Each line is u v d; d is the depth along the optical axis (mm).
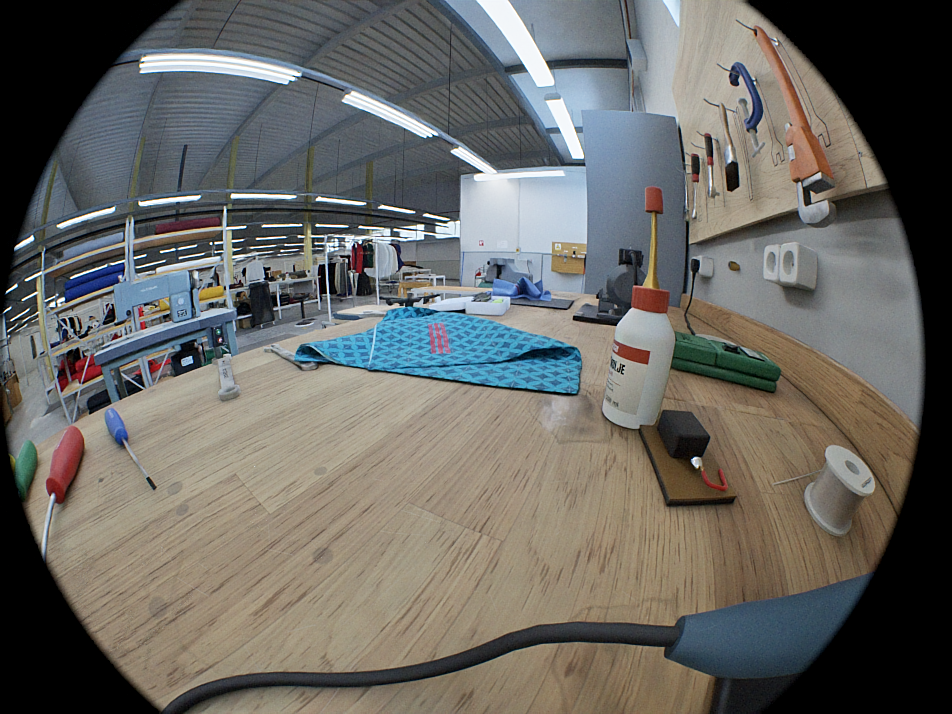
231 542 78
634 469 131
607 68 1573
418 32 3138
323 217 21976
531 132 8646
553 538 96
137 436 122
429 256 18193
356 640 55
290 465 133
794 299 241
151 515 70
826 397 132
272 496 109
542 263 5111
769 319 330
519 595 74
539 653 52
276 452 142
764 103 124
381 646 54
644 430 156
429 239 17803
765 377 199
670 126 725
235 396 204
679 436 122
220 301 8978
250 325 5260
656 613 55
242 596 57
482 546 95
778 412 159
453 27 3046
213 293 2182
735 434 144
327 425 175
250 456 135
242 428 161
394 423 181
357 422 180
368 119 7289
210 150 5686
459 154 3907
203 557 65
